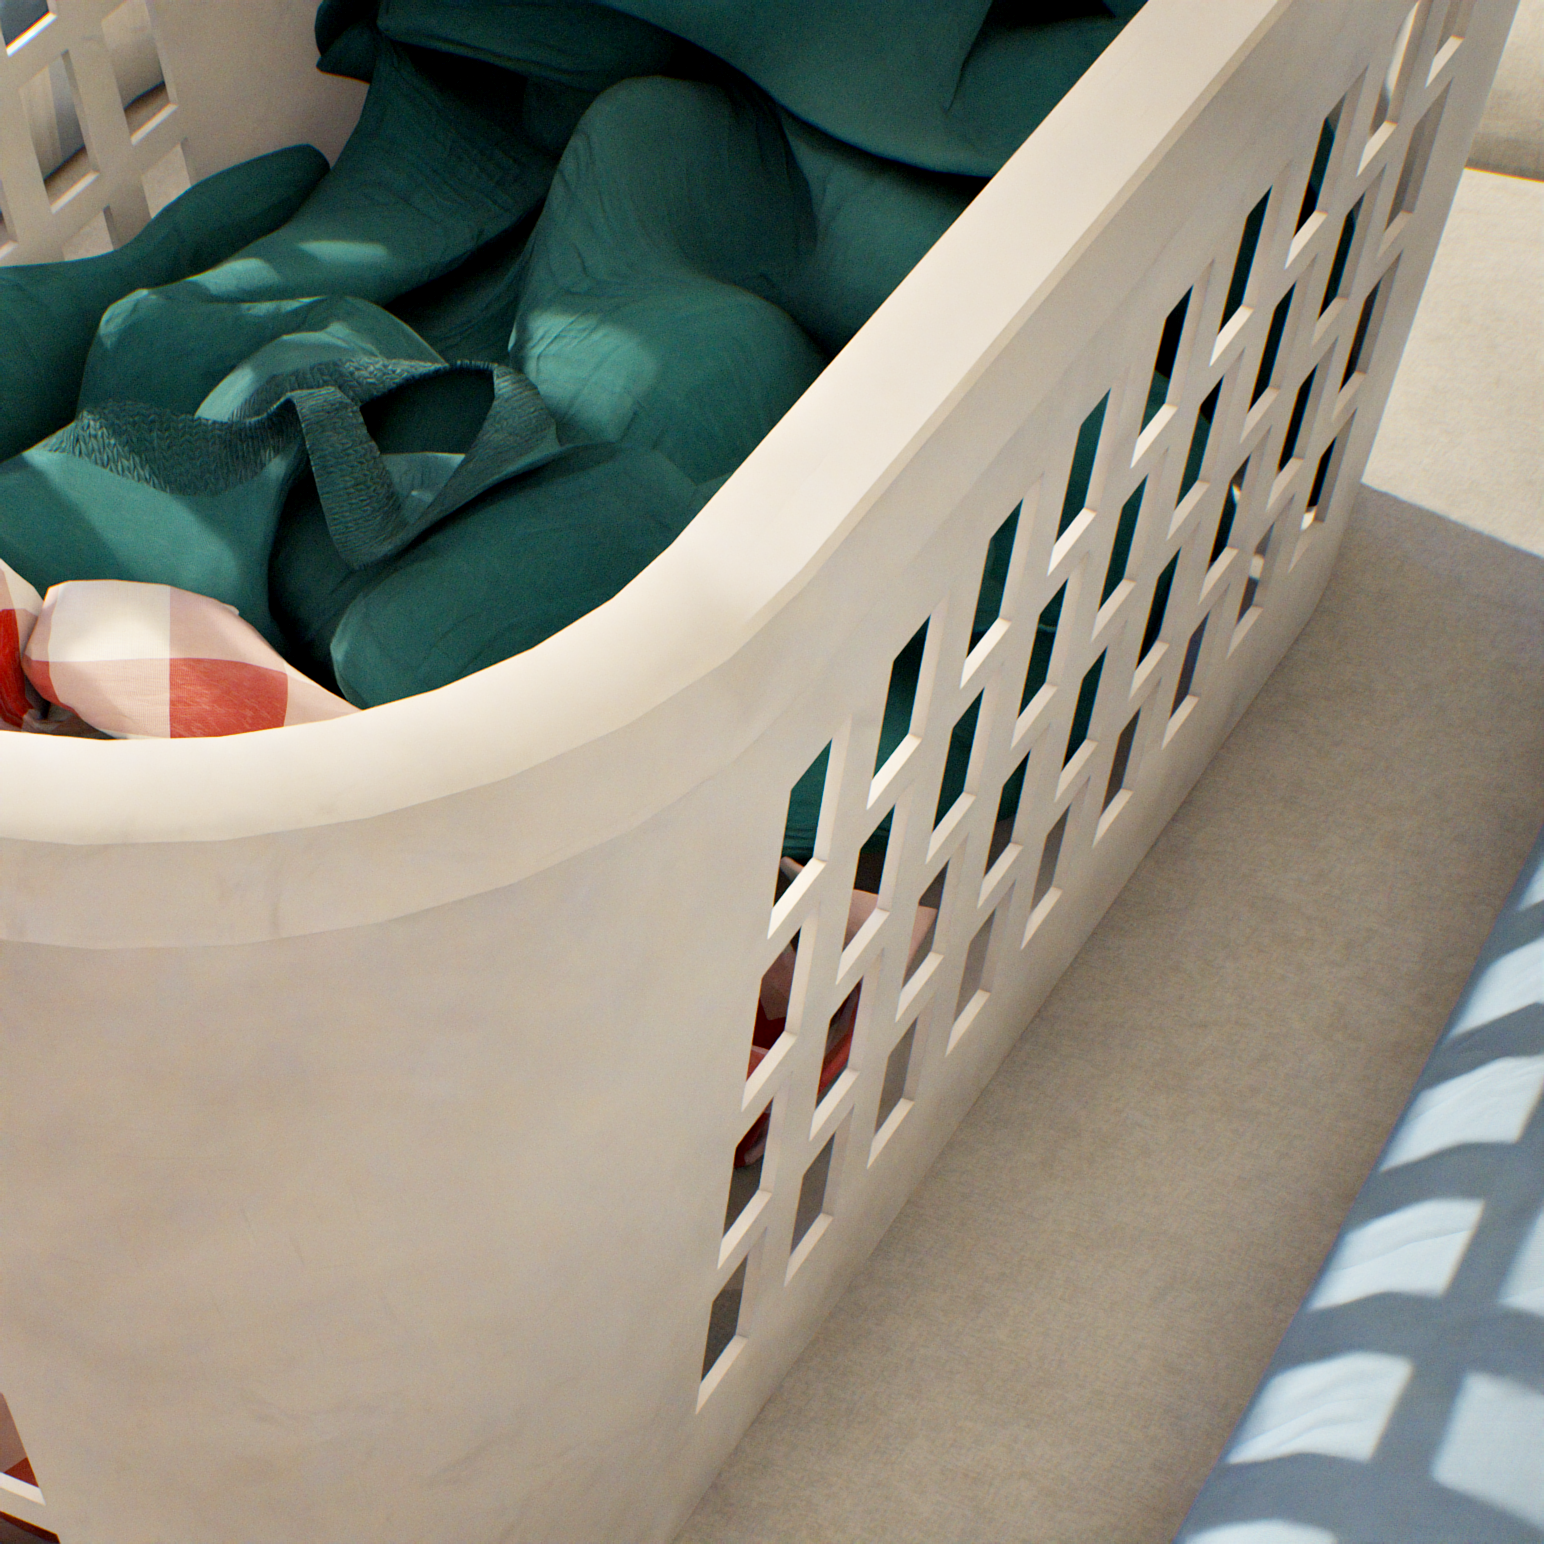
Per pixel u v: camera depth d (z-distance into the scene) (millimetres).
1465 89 775
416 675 758
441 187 910
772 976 750
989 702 644
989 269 510
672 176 868
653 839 508
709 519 474
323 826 438
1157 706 763
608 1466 628
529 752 443
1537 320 955
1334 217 719
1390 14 689
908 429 485
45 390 862
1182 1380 705
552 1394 593
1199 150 542
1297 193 684
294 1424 570
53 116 1056
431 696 452
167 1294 543
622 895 509
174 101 932
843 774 577
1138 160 527
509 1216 546
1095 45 828
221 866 440
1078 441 810
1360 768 838
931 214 819
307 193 937
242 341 835
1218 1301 720
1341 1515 558
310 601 785
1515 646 863
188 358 834
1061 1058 777
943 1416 702
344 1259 538
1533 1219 588
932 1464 692
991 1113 765
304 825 438
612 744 448
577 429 800
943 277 510
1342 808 829
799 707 542
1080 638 679
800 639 469
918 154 821
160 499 798
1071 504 813
